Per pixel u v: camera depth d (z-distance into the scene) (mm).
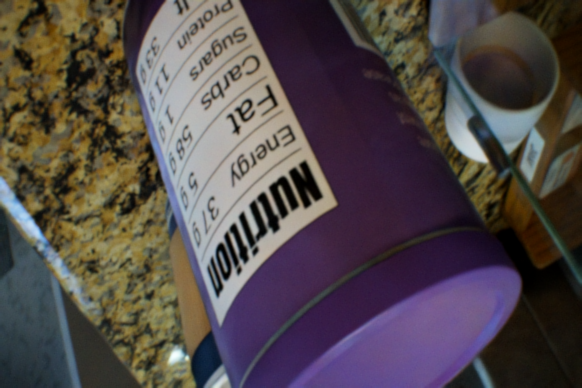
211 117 211
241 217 194
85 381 1224
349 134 194
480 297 197
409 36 363
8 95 270
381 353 190
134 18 257
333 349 165
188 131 219
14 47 255
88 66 279
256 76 208
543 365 555
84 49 272
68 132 300
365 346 180
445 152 475
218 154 206
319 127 195
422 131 211
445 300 183
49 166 310
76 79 281
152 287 425
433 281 167
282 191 189
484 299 200
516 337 571
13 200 314
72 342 1252
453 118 388
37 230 337
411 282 167
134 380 1365
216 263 202
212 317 209
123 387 1319
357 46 222
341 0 242
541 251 559
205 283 210
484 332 225
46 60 267
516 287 199
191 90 221
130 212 362
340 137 193
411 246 173
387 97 210
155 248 396
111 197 346
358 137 193
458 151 483
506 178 557
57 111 289
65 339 1258
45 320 1304
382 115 202
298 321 172
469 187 535
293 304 176
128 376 1354
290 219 184
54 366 1254
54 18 255
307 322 170
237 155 201
